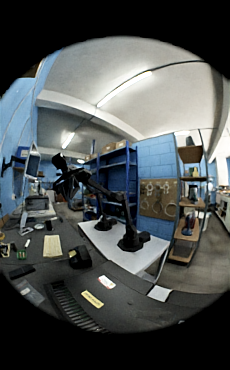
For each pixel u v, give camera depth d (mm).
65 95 913
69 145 3286
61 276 193
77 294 108
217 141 1687
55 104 883
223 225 1428
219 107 645
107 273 226
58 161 277
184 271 686
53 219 792
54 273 193
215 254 692
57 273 200
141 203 1699
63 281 146
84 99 1177
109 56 311
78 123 1967
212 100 609
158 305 76
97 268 247
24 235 346
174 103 1170
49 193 4753
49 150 3138
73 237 545
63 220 822
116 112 1697
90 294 121
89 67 467
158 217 1458
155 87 891
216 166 3338
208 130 1605
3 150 312
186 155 1169
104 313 59
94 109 1427
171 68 392
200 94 654
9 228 300
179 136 2461
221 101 466
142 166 1707
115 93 1120
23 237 320
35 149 576
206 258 729
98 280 187
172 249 1152
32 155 538
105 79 771
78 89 884
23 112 429
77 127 2122
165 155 1397
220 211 1952
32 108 644
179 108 1268
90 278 190
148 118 1859
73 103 1080
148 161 1621
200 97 723
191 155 1128
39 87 390
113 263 284
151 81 773
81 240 526
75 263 270
